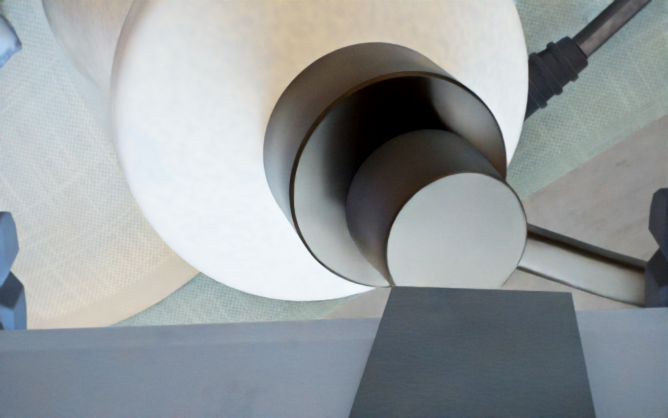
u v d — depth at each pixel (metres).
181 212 0.194
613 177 0.701
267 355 0.090
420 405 0.074
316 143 0.165
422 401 0.074
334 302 0.359
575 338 0.086
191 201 0.192
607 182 0.700
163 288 0.350
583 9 0.324
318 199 0.168
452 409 0.073
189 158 0.188
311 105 0.168
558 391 0.076
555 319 0.091
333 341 0.091
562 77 0.310
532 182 0.345
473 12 0.193
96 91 0.326
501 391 0.076
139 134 0.190
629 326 0.092
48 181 0.336
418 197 0.149
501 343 0.085
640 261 0.169
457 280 0.154
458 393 0.076
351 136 0.166
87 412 0.083
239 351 0.090
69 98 0.327
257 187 0.186
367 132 0.167
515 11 0.202
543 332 0.088
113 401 0.085
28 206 0.339
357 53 0.174
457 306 0.094
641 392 0.084
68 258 0.346
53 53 0.322
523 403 0.074
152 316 0.356
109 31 0.241
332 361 0.089
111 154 0.333
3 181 0.336
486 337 0.086
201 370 0.088
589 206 0.690
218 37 0.182
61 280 0.348
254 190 0.186
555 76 0.310
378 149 0.159
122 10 0.234
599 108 0.335
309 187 0.167
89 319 0.353
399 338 0.086
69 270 0.347
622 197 0.678
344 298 0.359
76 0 0.259
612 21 0.310
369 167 0.158
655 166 0.686
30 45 0.321
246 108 0.182
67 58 0.294
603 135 0.340
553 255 0.162
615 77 0.332
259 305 0.356
